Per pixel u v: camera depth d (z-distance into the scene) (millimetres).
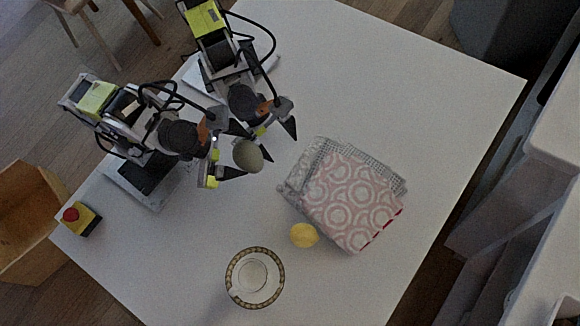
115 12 2542
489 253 1283
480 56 1887
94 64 2409
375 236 1021
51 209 2070
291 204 1077
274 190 1114
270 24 1331
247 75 820
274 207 1096
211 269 1060
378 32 1253
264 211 1096
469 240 1419
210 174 803
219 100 1233
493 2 1652
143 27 2232
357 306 972
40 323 1874
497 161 1704
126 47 2420
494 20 1682
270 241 1063
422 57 1197
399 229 1023
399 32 1241
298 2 1347
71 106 777
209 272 1057
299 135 1164
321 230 1037
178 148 681
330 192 1028
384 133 1126
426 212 1028
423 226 1017
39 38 2561
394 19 2197
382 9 2234
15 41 2584
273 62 1255
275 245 1057
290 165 1134
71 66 2432
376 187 1027
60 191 2017
